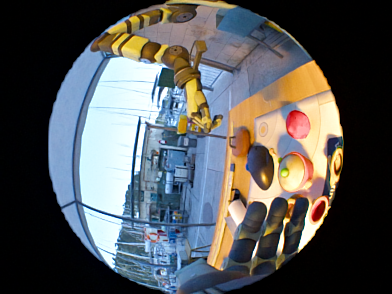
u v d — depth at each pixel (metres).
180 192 6.412
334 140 0.116
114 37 0.184
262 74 1.402
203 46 0.193
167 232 4.017
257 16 0.432
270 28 0.748
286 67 0.940
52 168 0.728
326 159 0.141
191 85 0.254
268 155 0.320
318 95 0.153
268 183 0.301
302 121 0.175
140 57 0.249
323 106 0.144
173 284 3.586
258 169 0.317
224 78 2.712
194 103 0.253
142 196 5.925
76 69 0.885
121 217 1.613
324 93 0.128
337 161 0.088
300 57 0.650
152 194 5.825
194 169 4.337
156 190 6.130
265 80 1.354
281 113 0.291
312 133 0.188
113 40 0.186
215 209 2.361
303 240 0.119
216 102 3.097
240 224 0.057
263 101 0.369
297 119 0.182
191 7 0.192
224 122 2.539
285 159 0.195
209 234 2.369
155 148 6.269
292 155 0.183
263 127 0.367
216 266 0.434
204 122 0.245
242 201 0.417
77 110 1.440
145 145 6.157
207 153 3.312
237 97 2.093
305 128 0.173
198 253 2.704
